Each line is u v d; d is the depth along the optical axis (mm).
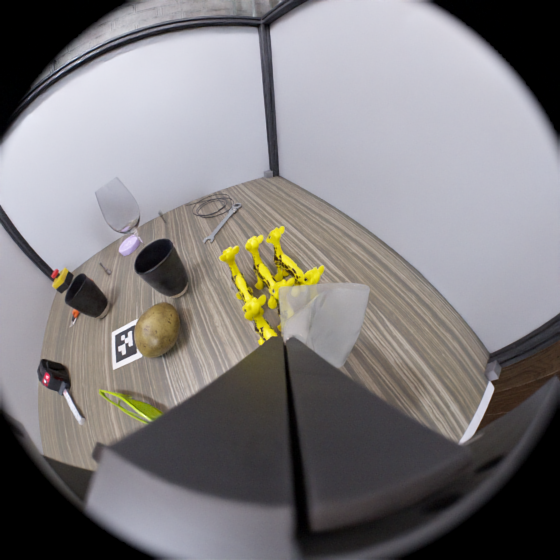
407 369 196
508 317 124
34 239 205
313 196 522
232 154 526
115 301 299
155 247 267
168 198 510
